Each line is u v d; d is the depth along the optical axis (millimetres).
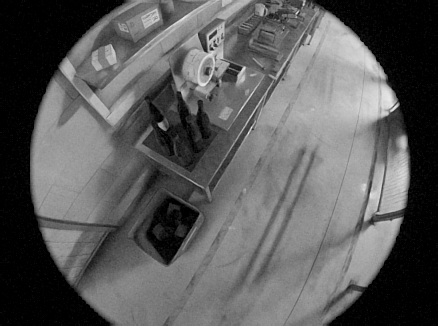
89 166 1036
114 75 643
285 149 2078
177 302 1497
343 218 1768
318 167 1990
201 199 1862
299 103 2343
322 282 1539
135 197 1745
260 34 1511
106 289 1516
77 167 952
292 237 1711
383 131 2192
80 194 1061
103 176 1195
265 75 1347
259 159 2032
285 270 1597
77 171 963
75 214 1087
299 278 1565
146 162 1626
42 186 765
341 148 2084
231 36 1555
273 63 1404
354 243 1665
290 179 1939
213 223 1771
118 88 956
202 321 1433
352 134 2163
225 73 1317
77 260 1351
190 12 803
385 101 2421
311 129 2185
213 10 1302
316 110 2301
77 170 961
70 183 950
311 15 1804
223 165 1770
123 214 1687
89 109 853
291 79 2519
